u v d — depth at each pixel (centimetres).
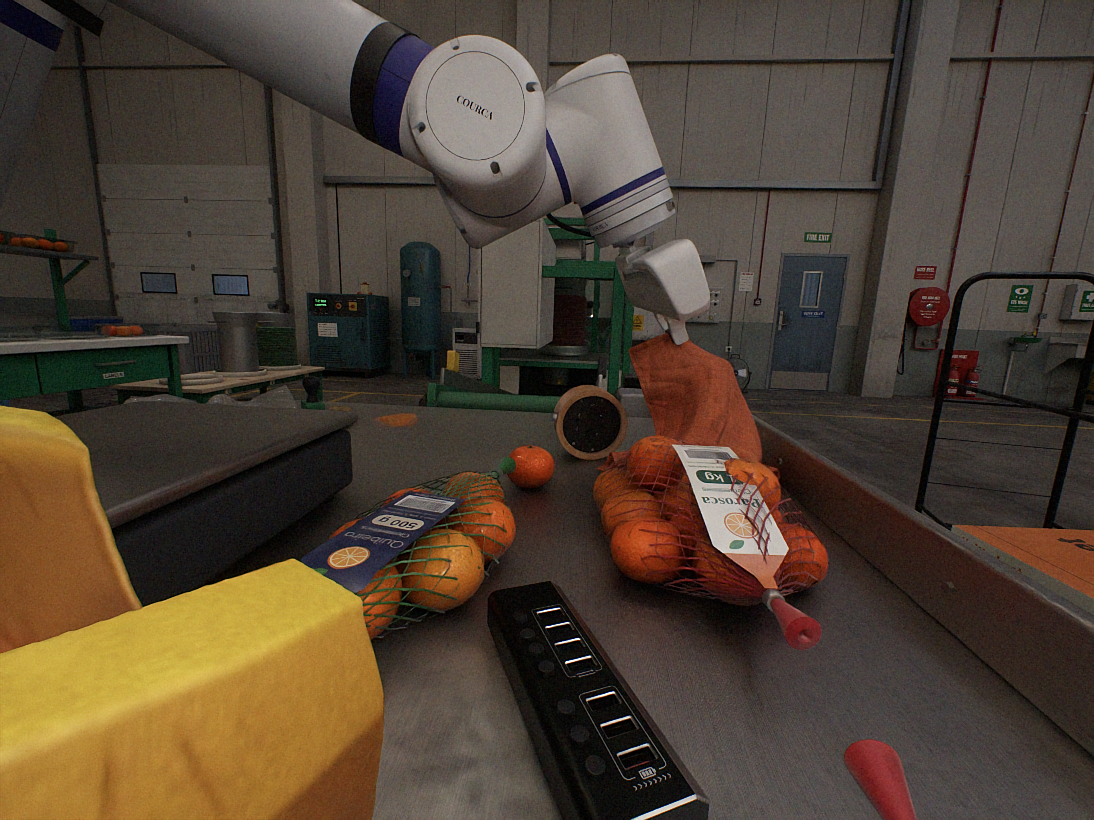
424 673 26.1
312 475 43.1
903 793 16.0
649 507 40.0
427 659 27.1
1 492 14.7
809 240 708.8
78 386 190.9
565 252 260.1
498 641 26.9
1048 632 24.5
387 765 20.7
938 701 25.3
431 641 28.6
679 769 18.0
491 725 22.9
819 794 20.1
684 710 24.2
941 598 31.7
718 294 726.0
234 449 35.2
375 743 12.8
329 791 11.5
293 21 34.6
